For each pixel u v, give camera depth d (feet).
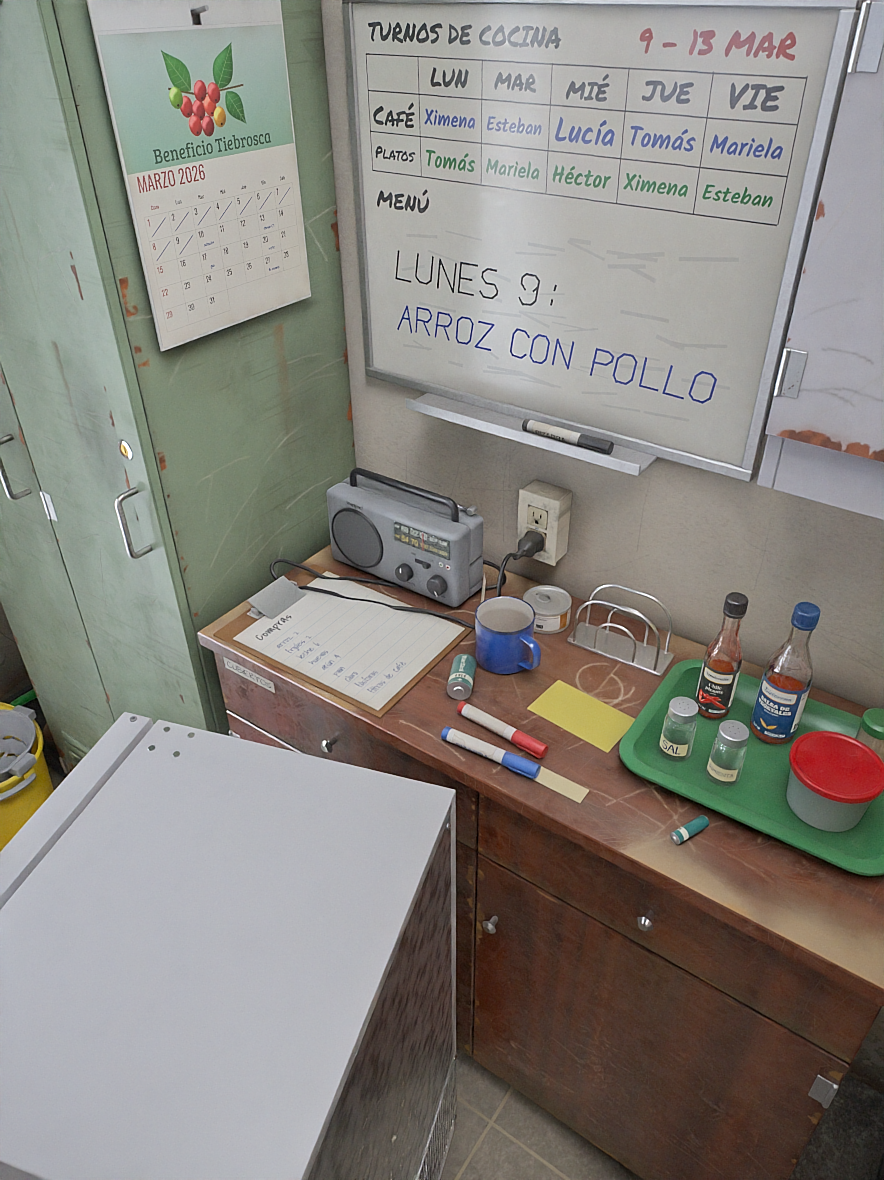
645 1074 3.975
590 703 3.855
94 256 3.285
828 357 2.770
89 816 3.208
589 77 3.220
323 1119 2.355
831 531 3.566
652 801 3.402
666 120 3.137
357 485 4.572
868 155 2.445
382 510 4.360
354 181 4.039
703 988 3.412
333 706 3.880
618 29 3.084
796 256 3.090
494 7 3.298
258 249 3.854
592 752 3.618
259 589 4.704
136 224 3.324
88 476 4.140
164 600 4.301
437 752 3.622
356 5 3.623
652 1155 4.307
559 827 3.342
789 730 3.568
